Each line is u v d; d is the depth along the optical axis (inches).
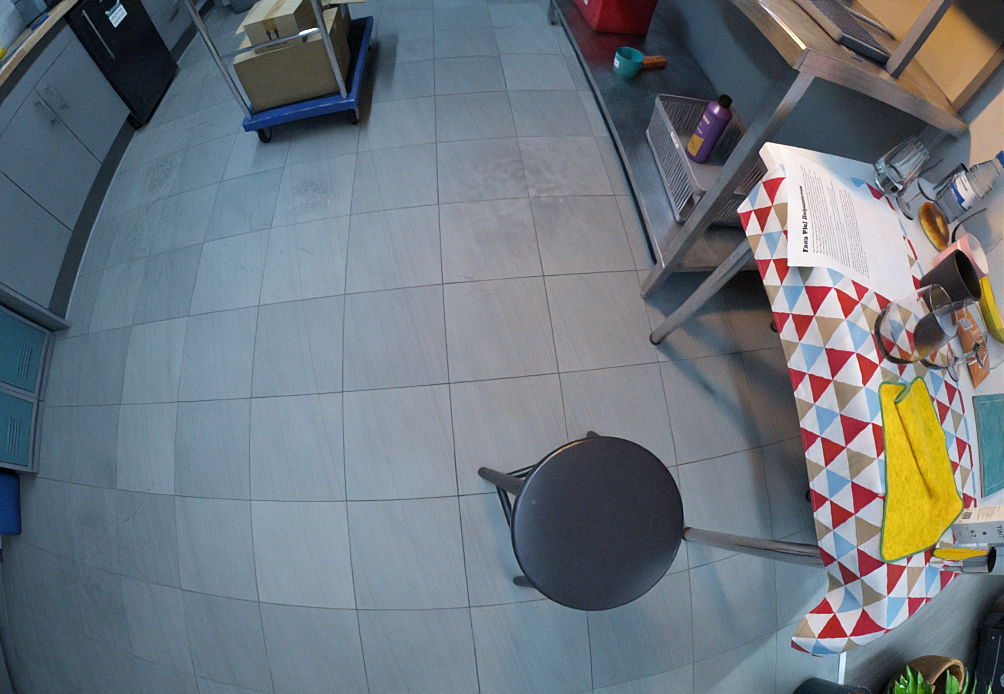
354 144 56.28
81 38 36.03
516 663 34.65
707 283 32.39
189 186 54.86
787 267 19.42
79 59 37.83
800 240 17.74
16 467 33.46
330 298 47.79
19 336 37.21
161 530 37.72
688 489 40.62
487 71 62.35
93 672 28.73
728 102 36.34
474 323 46.78
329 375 44.66
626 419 43.26
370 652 34.74
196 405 43.14
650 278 44.42
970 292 13.62
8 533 31.46
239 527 38.65
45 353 43.22
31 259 36.94
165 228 52.14
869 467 13.77
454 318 46.97
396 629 35.77
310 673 33.39
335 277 48.69
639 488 24.27
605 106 48.93
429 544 38.94
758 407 43.53
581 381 44.64
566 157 55.28
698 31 52.61
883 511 12.50
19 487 36.75
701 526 39.20
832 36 15.19
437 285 48.32
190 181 55.24
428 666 34.42
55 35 29.98
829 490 16.41
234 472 40.71
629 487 24.32
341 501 40.22
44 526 35.56
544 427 43.01
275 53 42.51
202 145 58.16
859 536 13.70
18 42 26.91
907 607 10.60
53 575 33.12
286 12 37.62
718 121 38.53
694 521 39.42
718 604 36.06
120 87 50.14
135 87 54.44
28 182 34.06
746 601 35.92
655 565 22.55
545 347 45.89
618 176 54.32
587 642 35.32
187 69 68.75
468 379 44.67
